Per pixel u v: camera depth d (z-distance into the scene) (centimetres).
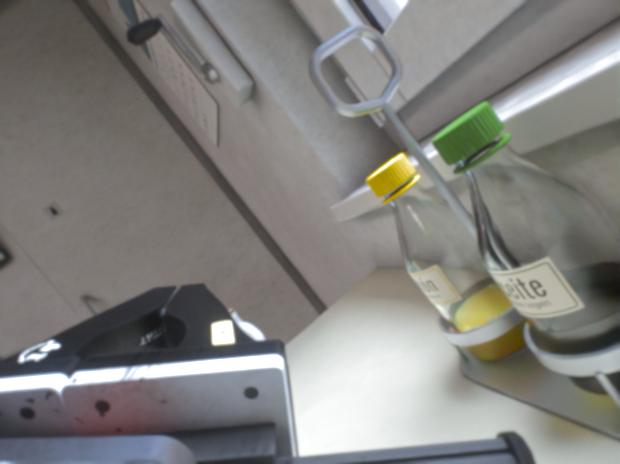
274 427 8.4
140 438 6.9
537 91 24.0
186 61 81.8
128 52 131.9
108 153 130.8
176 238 133.3
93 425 8.4
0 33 126.6
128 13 93.4
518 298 19.1
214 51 57.4
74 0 134.3
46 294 176.9
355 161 58.6
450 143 18.3
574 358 18.0
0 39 126.5
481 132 17.8
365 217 58.3
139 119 133.7
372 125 59.6
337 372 42.5
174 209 133.9
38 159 126.2
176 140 135.8
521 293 18.7
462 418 24.8
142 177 132.5
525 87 29.3
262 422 8.5
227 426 8.5
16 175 124.5
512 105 25.9
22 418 8.3
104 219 129.0
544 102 20.8
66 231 126.3
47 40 129.5
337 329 54.3
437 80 44.8
